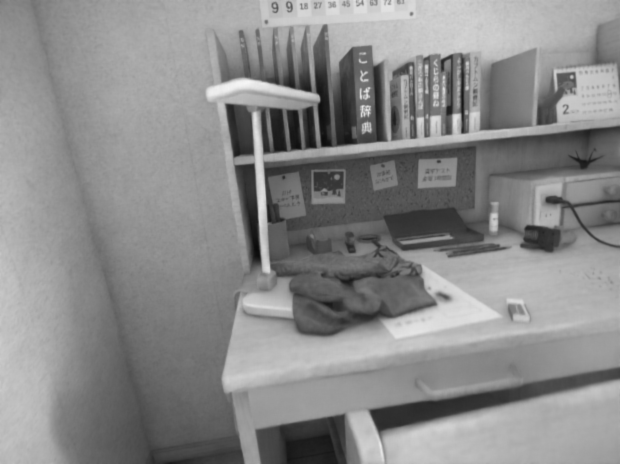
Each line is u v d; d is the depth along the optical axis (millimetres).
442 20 961
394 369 504
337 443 705
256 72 939
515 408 361
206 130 961
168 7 879
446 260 806
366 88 805
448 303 607
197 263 1049
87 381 883
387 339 521
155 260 1033
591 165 1047
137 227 1003
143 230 1007
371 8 932
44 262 779
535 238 831
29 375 696
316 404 503
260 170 623
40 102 832
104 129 931
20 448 653
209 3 887
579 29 1010
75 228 912
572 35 1011
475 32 979
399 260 795
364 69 794
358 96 807
